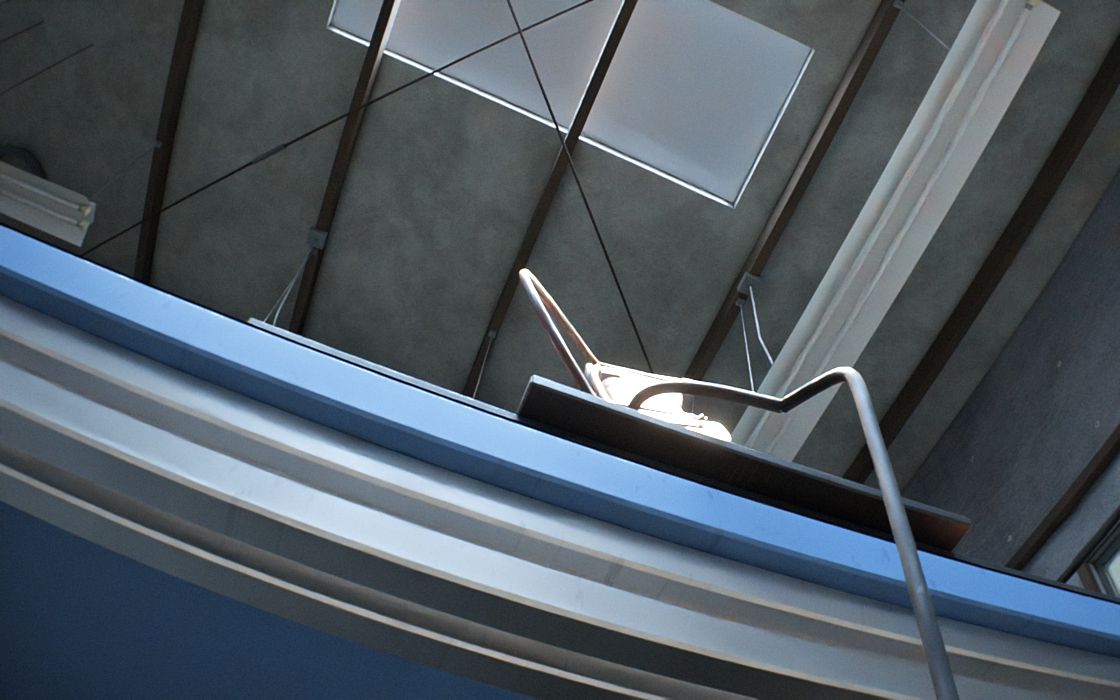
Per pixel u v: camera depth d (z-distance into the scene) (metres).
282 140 5.242
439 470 0.308
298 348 0.316
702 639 0.287
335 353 0.341
